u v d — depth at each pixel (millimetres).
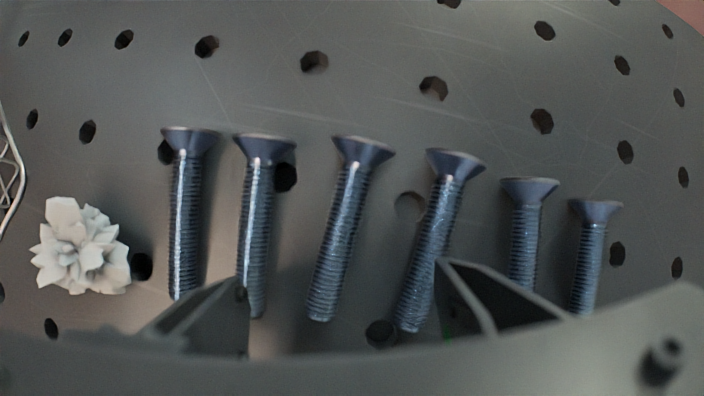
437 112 140
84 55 143
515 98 142
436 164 122
